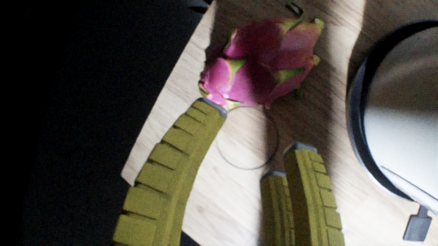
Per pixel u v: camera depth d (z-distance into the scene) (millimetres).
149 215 79
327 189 124
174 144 104
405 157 128
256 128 264
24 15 1339
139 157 323
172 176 93
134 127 1429
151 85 1344
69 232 1883
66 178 1752
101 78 1462
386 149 156
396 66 147
